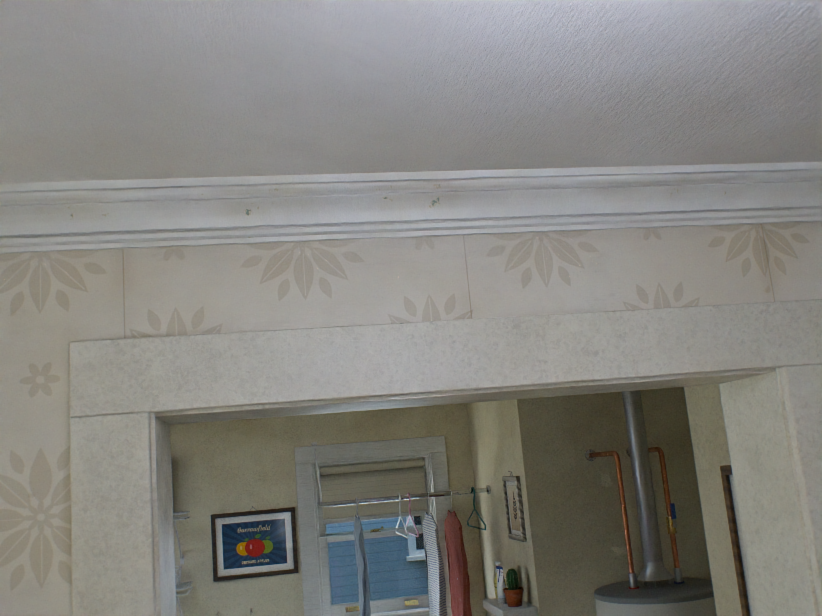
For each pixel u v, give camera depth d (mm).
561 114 1118
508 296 1345
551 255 1371
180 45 861
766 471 1432
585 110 1112
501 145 1210
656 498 3818
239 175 1238
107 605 1148
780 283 1425
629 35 921
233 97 987
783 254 1437
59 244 1247
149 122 1034
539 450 3779
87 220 1249
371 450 4639
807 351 1387
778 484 1399
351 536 4596
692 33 928
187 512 4298
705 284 1403
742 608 1991
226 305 1273
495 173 1306
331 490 4574
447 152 1219
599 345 1333
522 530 3774
